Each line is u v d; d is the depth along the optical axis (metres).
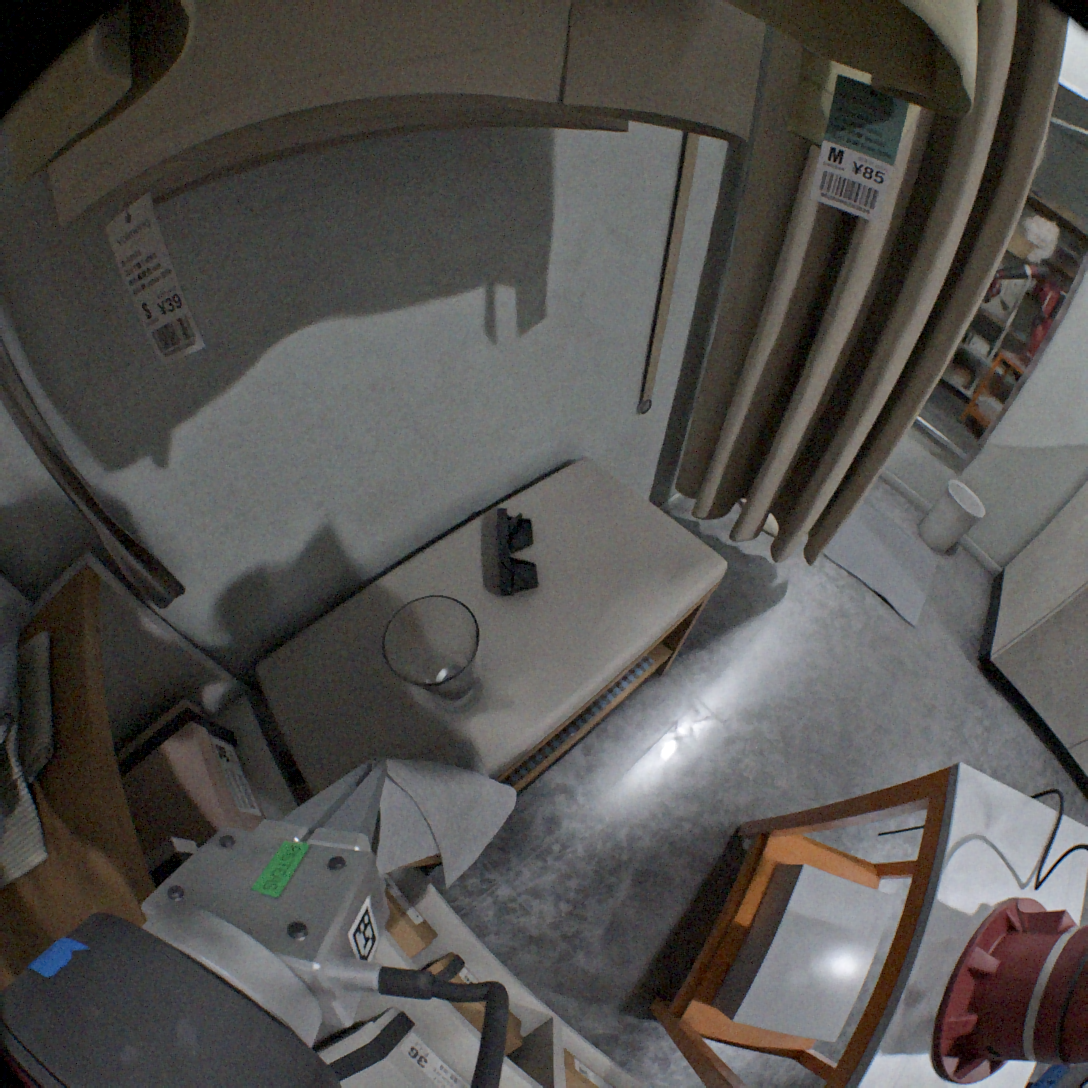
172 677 0.377
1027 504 1.069
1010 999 0.122
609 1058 0.474
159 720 0.355
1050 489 0.961
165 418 0.260
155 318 0.143
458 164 0.288
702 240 0.593
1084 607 0.659
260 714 0.542
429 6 0.050
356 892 0.101
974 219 0.348
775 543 1.009
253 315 0.269
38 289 0.086
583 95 0.123
